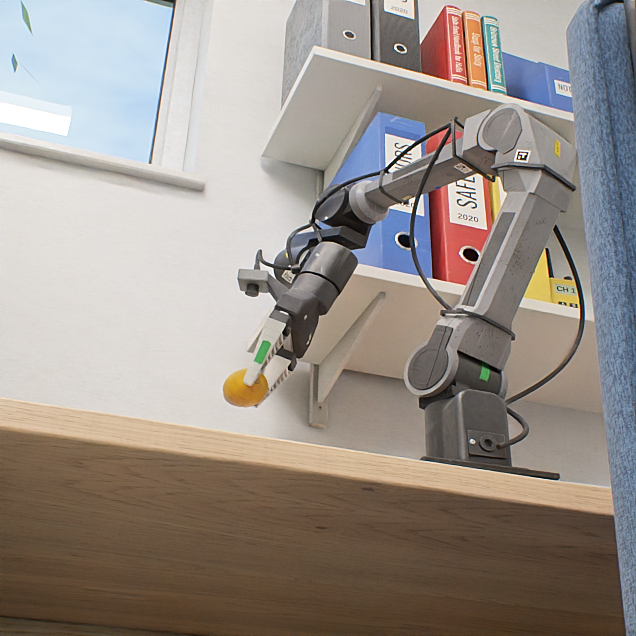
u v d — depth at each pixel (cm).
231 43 194.2
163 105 197.8
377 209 122.5
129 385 148.5
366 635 115.3
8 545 88.0
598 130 50.7
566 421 171.8
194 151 178.1
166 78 201.9
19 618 111.1
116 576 95.9
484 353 98.8
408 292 139.7
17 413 66.7
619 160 49.9
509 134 102.7
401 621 109.1
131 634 114.0
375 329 149.0
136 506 78.5
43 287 152.4
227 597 101.9
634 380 44.0
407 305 142.8
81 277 155.5
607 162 49.7
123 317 154.2
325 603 103.1
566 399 168.3
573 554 87.0
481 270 100.1
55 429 67.0
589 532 81.7
